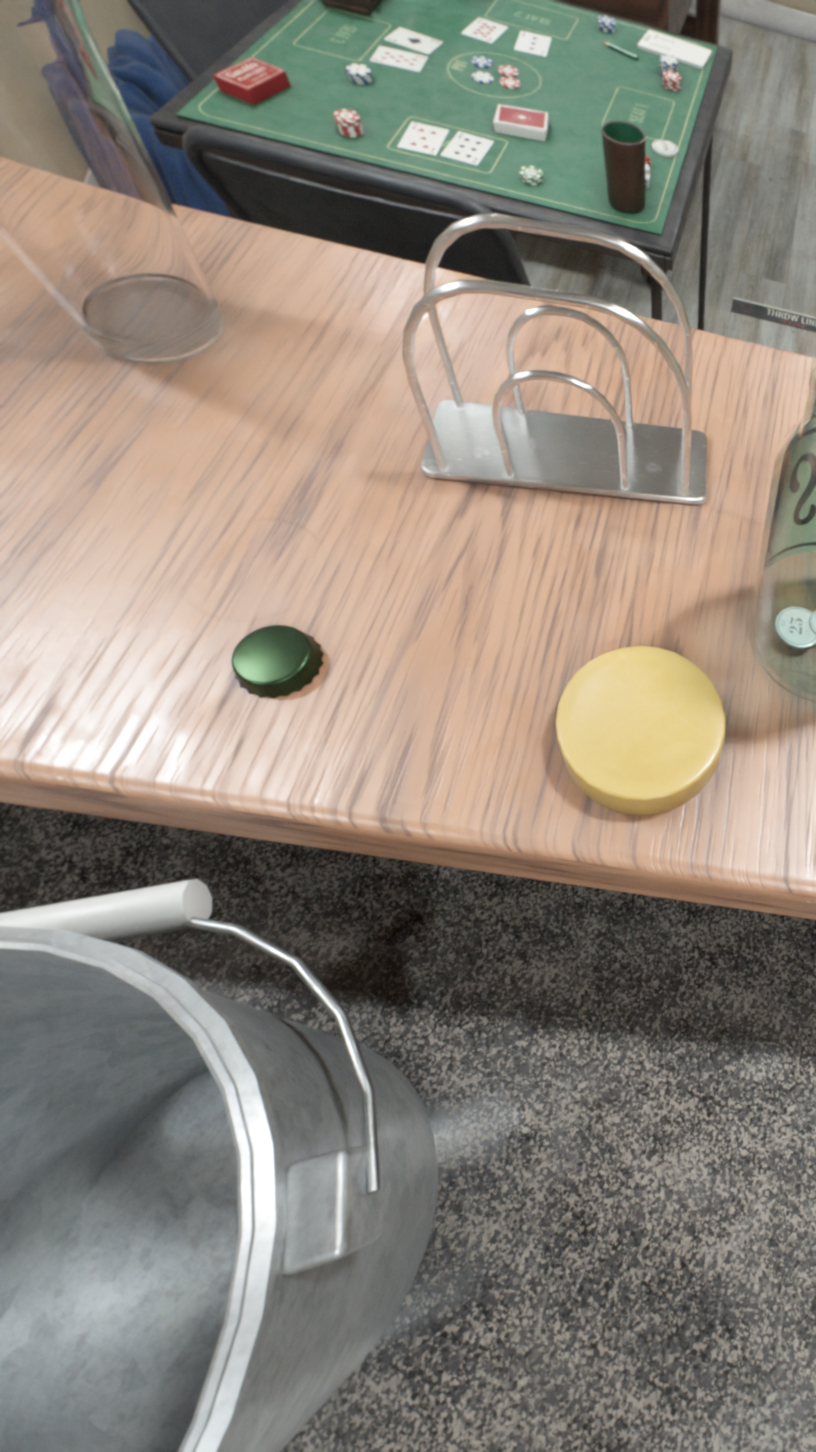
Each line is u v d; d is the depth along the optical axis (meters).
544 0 1.399
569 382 0.285
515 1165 0.337
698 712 0.274
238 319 0.347
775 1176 0.354
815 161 2.803
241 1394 0.156
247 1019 0.219
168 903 0.234
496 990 0.371
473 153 1.098
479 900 0.390
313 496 0.306
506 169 1.095
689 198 1.183
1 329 0.317
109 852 0.367
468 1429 0.292
